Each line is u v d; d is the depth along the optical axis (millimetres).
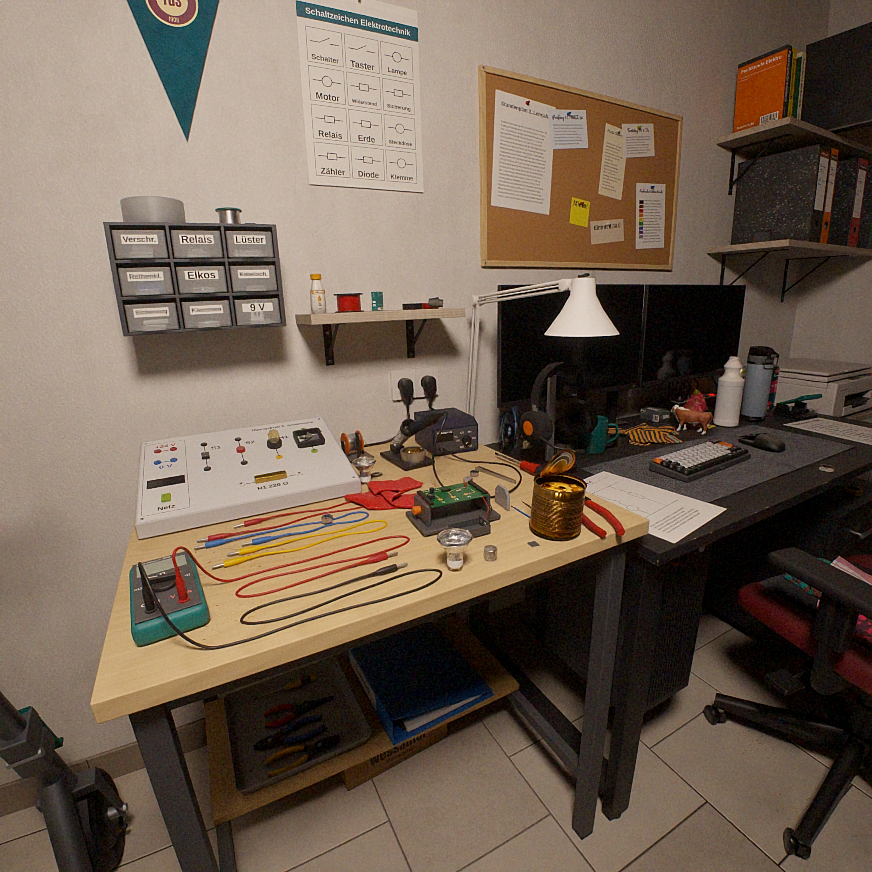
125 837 1011
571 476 765
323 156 1059
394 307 1229
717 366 1660
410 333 1263
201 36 895
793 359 2045
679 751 1189
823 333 2061
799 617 954
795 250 1639
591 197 1432
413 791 1121
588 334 843
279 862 967
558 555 693
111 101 860
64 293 899
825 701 1187
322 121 1040
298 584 629
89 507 1005
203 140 948
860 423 1515
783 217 1608
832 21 1801
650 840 982
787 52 1412
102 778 921
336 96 1040
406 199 1176
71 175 860
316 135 1041
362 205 1130
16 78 786
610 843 983
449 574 645
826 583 798
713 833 985
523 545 714
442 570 655
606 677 871
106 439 992
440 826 1037
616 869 931
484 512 807
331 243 1118
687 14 1455
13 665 998
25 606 986
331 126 1051
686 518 899
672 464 1107
